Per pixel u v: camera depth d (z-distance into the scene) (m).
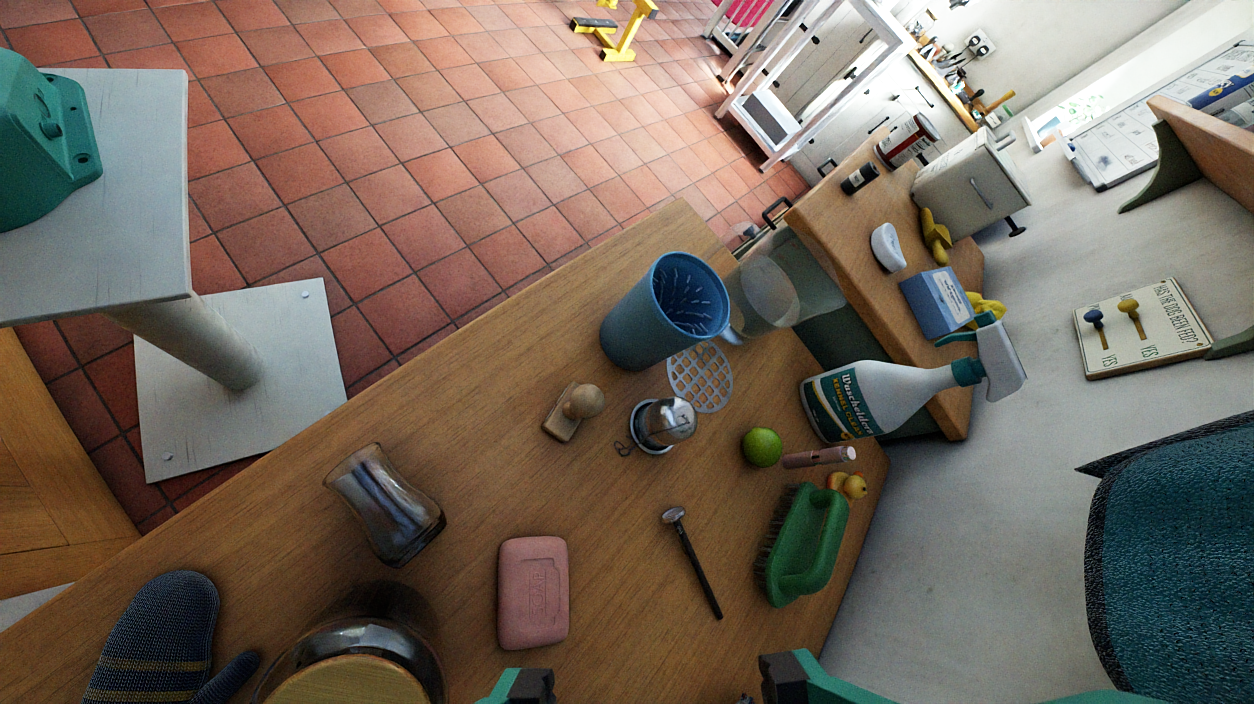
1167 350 0.396
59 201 0.311
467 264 1.248
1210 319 0.389
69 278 0.300
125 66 0.968
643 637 0.360
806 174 2.474
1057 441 0.436
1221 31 1.059
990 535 0.411
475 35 1.665
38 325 0.710
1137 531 0.236
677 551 0.409
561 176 1.560
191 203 0.942
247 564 0.256
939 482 0.528
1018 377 0.353
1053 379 0.511
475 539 0.333
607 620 0.353
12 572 0.403
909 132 0.743
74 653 0.196
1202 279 0.434
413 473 0.331
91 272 0.309
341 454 0.311
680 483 0.440
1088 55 1.564
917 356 0.555
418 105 1.388
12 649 0.182
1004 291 0.772
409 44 1.479
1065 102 1.457
